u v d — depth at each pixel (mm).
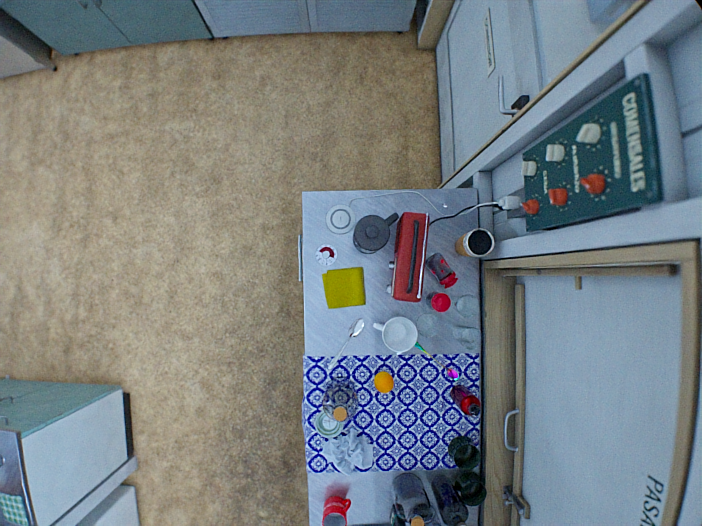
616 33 564
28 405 1632
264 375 2149
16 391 1829
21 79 2184
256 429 2144
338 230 1252
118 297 2157
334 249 1242
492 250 1178
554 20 945
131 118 2177
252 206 2168
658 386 612
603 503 740
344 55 2185
